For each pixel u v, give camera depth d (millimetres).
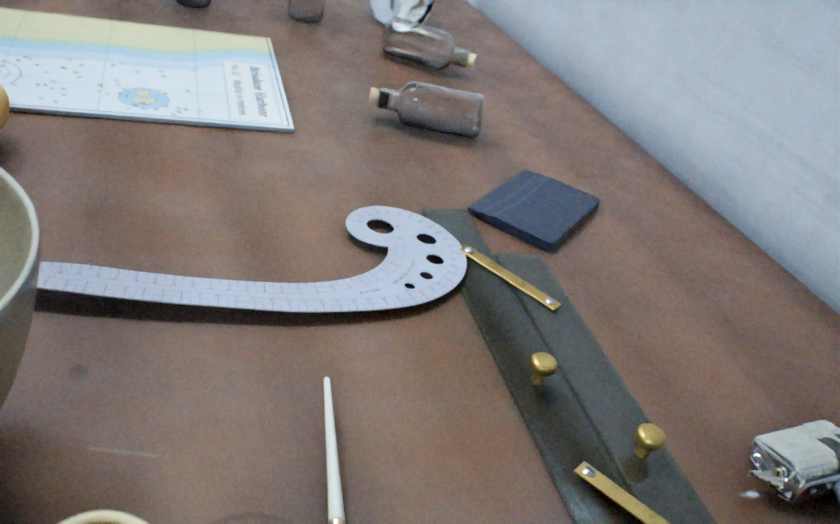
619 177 736
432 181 653
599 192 701
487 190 660
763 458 441
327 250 539
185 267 491
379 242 547
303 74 783
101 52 716
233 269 500
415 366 460
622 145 801
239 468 374
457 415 434
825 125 632
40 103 615
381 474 389
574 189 677
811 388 523
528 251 592
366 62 845
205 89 697
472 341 490
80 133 599
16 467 350
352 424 412
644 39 819
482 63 919
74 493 345
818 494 428
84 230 501
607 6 871
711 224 694
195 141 626
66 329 426
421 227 577
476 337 494
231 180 588
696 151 761
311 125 692
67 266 449
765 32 680
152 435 380
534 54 1007
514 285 541
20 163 549
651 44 810
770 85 678
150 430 382
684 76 770
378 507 372
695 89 758
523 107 831
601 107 889
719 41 728
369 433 409
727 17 718
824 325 592
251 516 354
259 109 686
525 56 973
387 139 701
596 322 534
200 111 660
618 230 649
